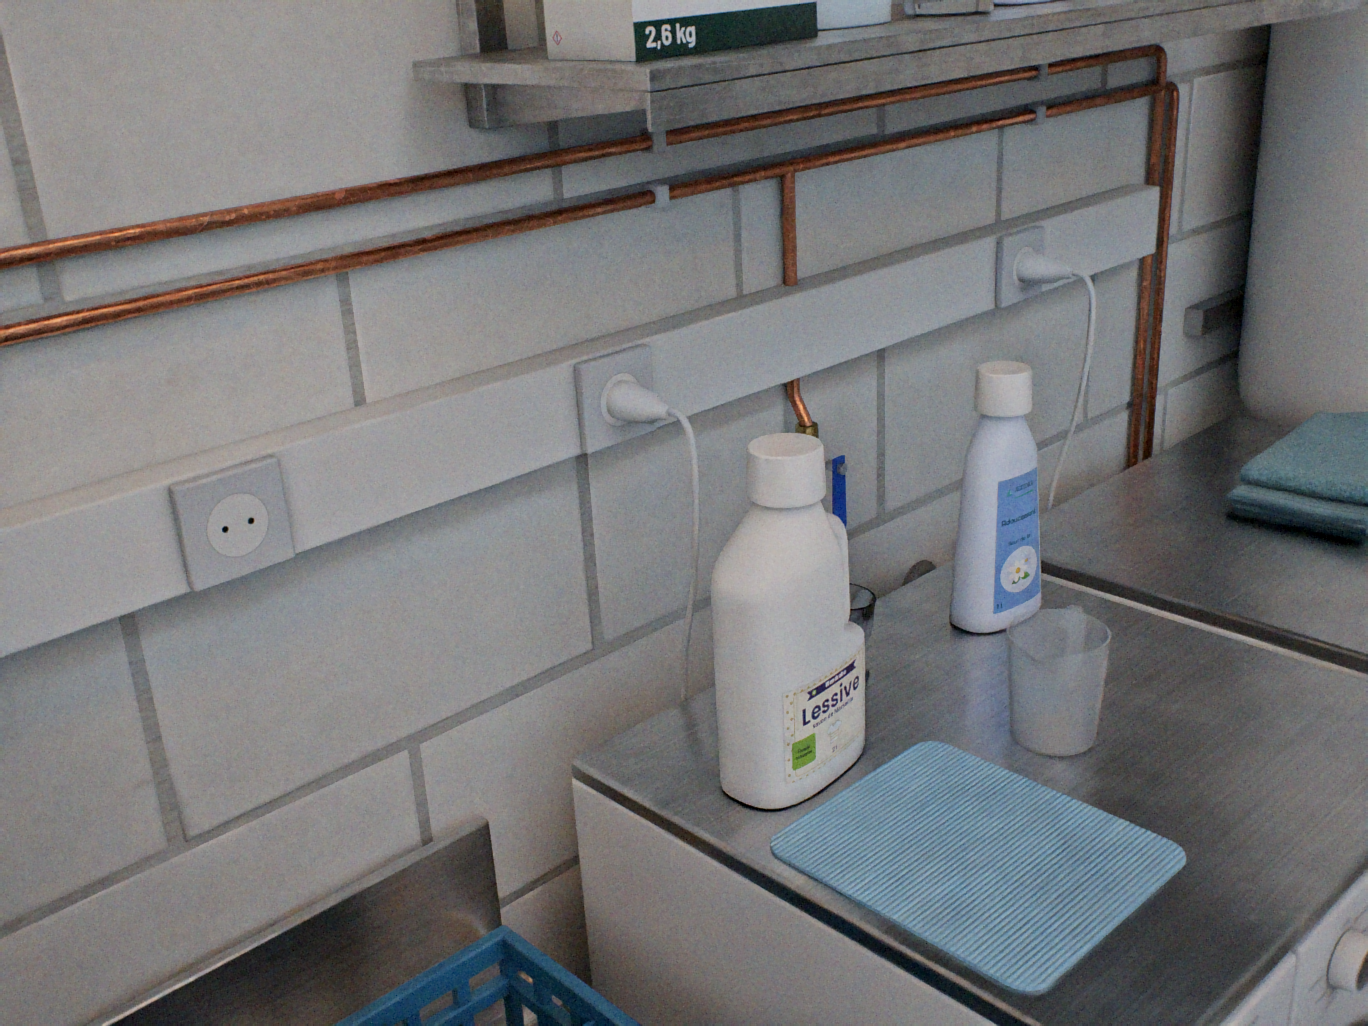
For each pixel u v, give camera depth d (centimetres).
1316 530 164.1
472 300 121.7
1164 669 136.2
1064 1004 95.1
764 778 116.8
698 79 93.2
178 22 98.9
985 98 164.2
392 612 123.9
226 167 103.8
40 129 94.3
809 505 113.0
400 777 129.1
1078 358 192.5
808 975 110.4
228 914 119.9
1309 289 191.5
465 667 131.2
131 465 104.4
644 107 102.4
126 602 101.8
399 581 123.6
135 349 102.5
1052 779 119.9
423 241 114.8
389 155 112.8
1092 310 162.4
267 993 120.4
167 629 109.6
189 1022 115.7
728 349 138.3
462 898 133.3
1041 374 187.1
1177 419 216.8
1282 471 168.9
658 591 146.6
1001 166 169.8
